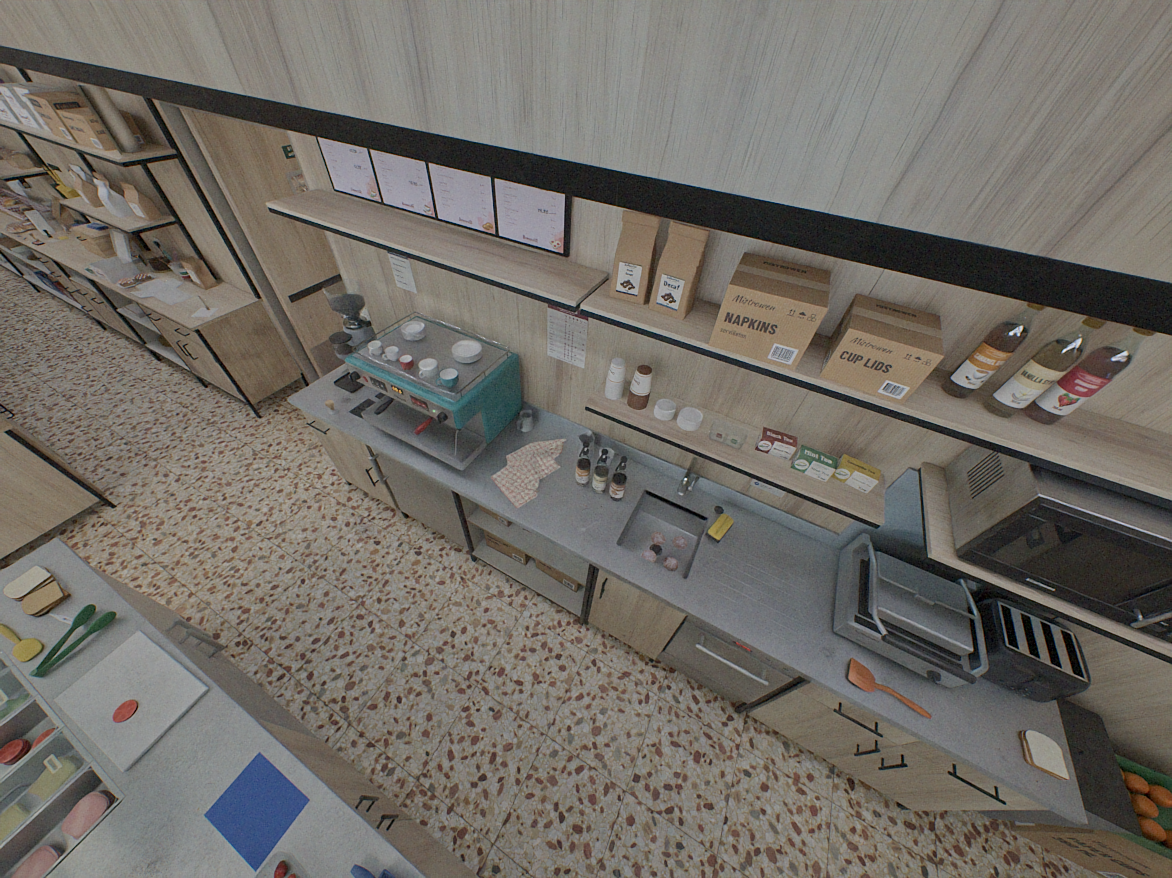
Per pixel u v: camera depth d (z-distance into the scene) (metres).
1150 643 1.035
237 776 1.227
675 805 1.906
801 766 2.032
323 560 2.638
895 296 1.181
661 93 0.524
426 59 0.641
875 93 0.435
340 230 1.762
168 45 0.889
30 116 2.522
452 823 1.824
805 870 1.781
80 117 2.211
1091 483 0.996
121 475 3.006
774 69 0.461
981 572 1.148
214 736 1.290
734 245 1.302
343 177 1.901
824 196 0.510
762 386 1.563
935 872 1.799
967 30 0.383
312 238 3.173
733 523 1.945
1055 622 1.498
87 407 3.461
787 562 1.816
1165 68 0.347
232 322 3.018
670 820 1.869
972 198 0.449
